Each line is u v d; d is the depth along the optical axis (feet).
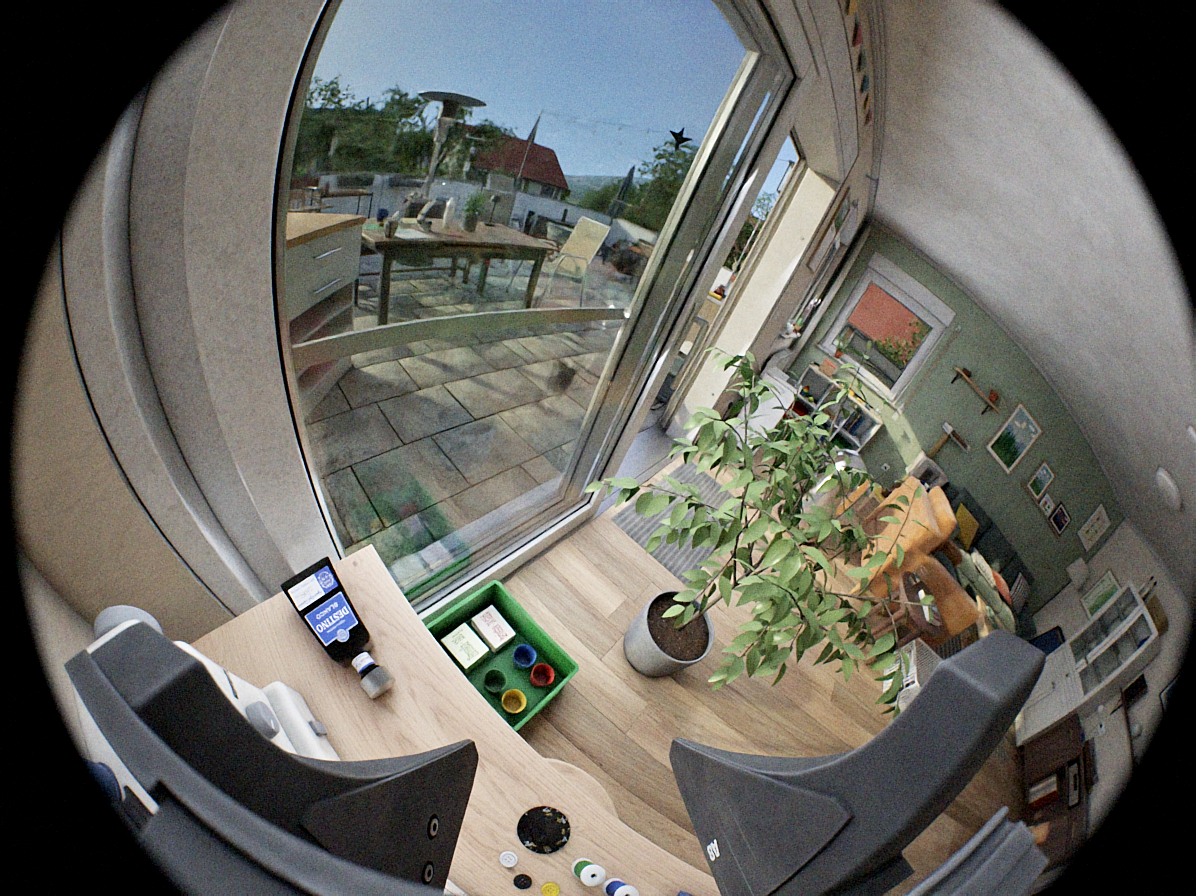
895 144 3.394
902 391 9.844
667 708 3.641
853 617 2.102
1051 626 5.757
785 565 1.587
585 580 4.613
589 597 4.444
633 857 0.860
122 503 0.386
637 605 4.614
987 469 8.216
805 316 10.257
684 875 0.818
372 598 1.291
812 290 9.475
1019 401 6.710
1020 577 6.968
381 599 1.308
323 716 0.849
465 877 0.626
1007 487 7.741
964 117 1.434
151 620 0.279
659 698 3.712
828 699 4.304
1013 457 7.337
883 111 2.669
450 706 1.122
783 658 1.840
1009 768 3.180
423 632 1.295
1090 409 3.704
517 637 3.685
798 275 5.594
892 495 6.993
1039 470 6.576
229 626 0.834
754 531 1.809
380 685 0.968
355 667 0.994
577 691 3.482
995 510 8.253
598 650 3.941
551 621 4.008
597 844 0.879
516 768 1.035
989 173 2.005
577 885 0.719
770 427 8.053
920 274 7.828
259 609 0.971
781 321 7.085
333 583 1.100
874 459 11.159
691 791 0.264
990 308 6.390
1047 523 6.585
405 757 0.196
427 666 1.200
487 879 0.648
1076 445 5.165
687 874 0.823
